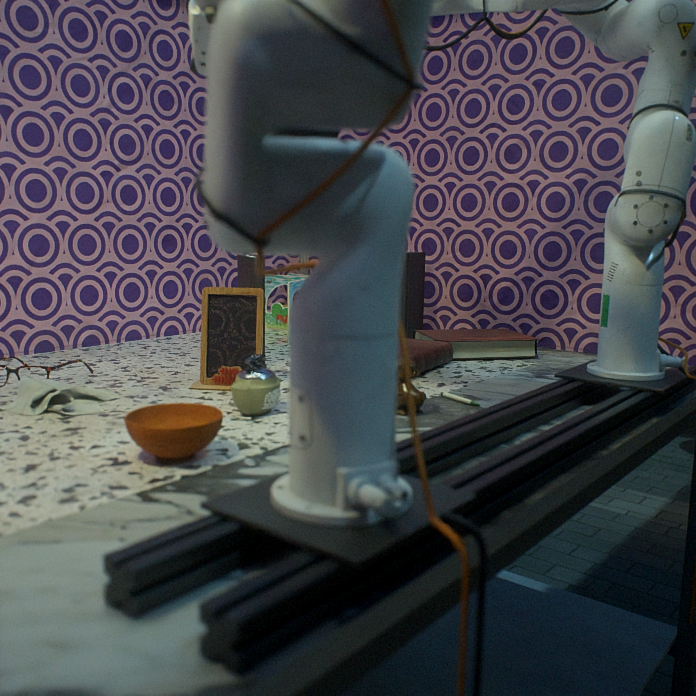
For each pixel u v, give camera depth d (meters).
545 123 1.738
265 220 0.567
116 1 1.669
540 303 1.799
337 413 0.608
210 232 0.594
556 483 0.853
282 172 0.564
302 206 0.555
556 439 0.888
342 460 0.614
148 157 1.782
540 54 1.726
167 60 1.793
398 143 1.999
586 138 1.682
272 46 0.498
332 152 0.582
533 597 1.798
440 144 1.919
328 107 0.532
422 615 0.654
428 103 1.927
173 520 0.730
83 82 1.629
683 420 1.309
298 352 0.619
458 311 1.944
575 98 1.687
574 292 1.743
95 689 0.466
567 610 1.740
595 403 1.244
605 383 1.199
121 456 0.923
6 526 0.708
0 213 1.519
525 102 1.762
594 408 1.043
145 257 1.809
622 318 1.212
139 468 0.879
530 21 1.731
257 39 0.496
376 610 0.575
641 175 1.106
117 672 0.484
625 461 1.069
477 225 1.880
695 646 1.626
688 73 1.138
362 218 0.585
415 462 0.830
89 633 0.529
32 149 1.556
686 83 1.145
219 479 0.848
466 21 1.832
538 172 1.763
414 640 1.604
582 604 1.769
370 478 0.620
